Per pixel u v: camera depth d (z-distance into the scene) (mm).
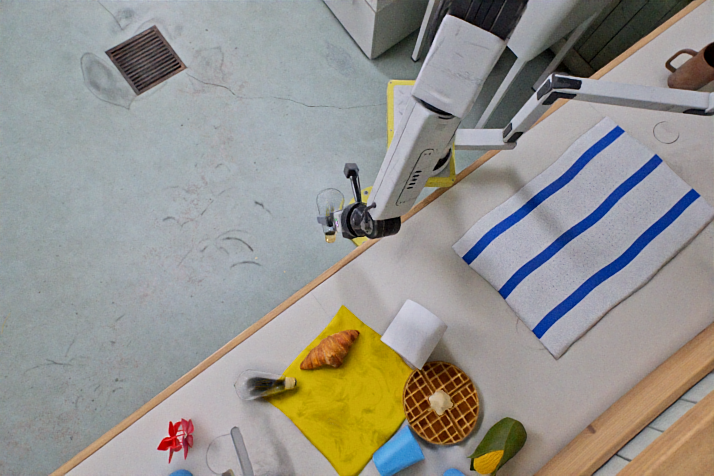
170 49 2051
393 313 915
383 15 1804
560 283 938
